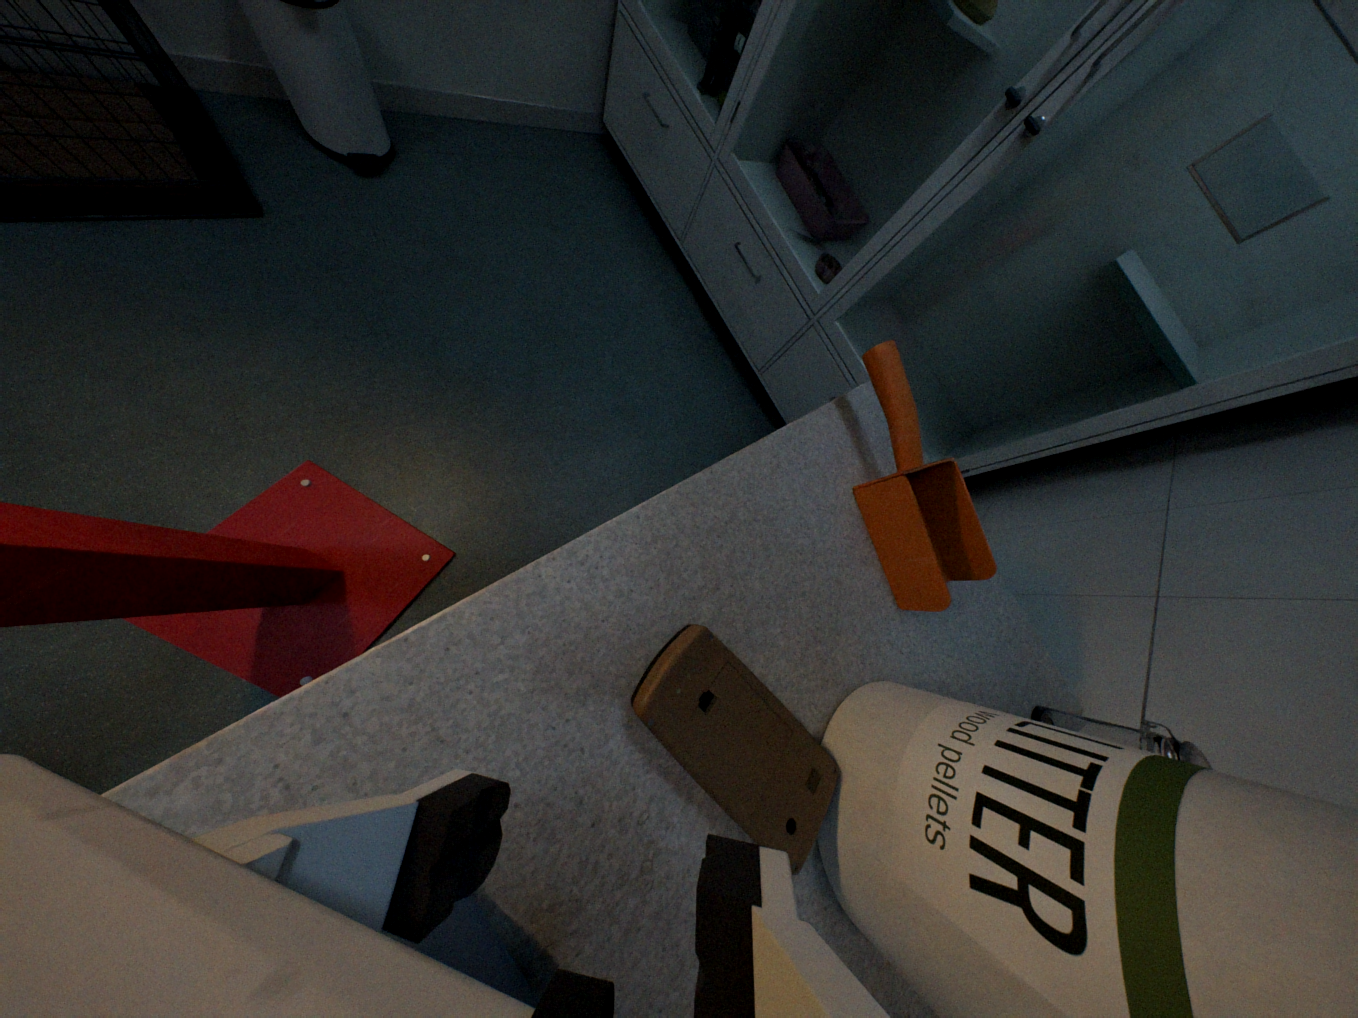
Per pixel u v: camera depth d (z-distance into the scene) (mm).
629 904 169
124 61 864
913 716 208
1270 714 307
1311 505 461
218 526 731
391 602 813
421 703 158
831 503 307
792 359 1259
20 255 730
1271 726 300
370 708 151
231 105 979
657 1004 163
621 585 211
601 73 1395
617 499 1131
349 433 881
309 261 952
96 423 709
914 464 303
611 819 176
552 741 175
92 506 677
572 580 200
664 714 173
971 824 151
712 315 1533
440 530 904
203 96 956
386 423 921
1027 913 126
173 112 907
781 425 1502
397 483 894
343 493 833
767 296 1225
